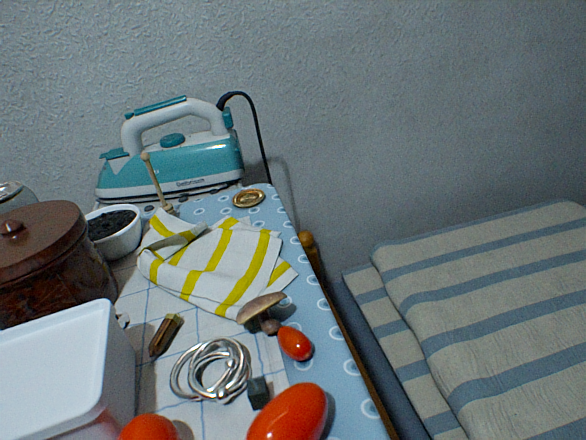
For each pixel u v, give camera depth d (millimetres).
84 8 672
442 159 1028
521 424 601
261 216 562
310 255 999
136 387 357
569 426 588
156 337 382
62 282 392
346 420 303
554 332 721
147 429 271
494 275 857
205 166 669
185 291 434
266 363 356
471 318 776
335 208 1023
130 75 743
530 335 724
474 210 1154
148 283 477
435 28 843
